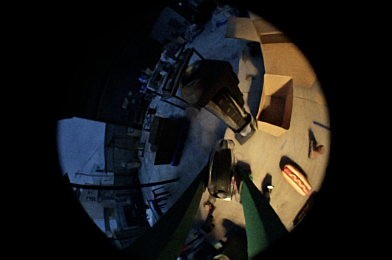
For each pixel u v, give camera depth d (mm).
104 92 3326
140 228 2195
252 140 291
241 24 106
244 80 331
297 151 151
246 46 299
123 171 5567
